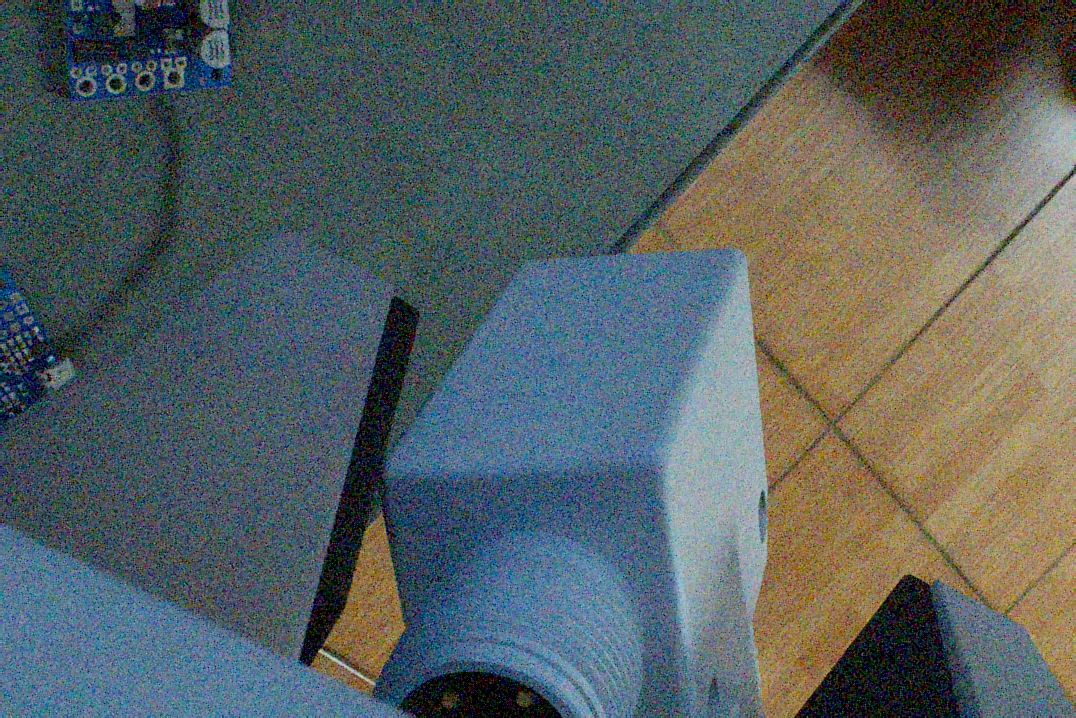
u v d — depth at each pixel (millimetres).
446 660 85
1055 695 114
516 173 376
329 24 336
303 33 334
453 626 86
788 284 1498
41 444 74
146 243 341
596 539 95
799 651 1780
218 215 346
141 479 76
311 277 102
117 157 329
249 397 87
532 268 122
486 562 91
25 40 309
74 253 335
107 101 322
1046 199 1607
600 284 118
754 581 122
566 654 86
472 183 372
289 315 97
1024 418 1764
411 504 95
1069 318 1715
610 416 98
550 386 102
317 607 82
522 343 109
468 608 87
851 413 1627
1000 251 1613
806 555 1704
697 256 121
